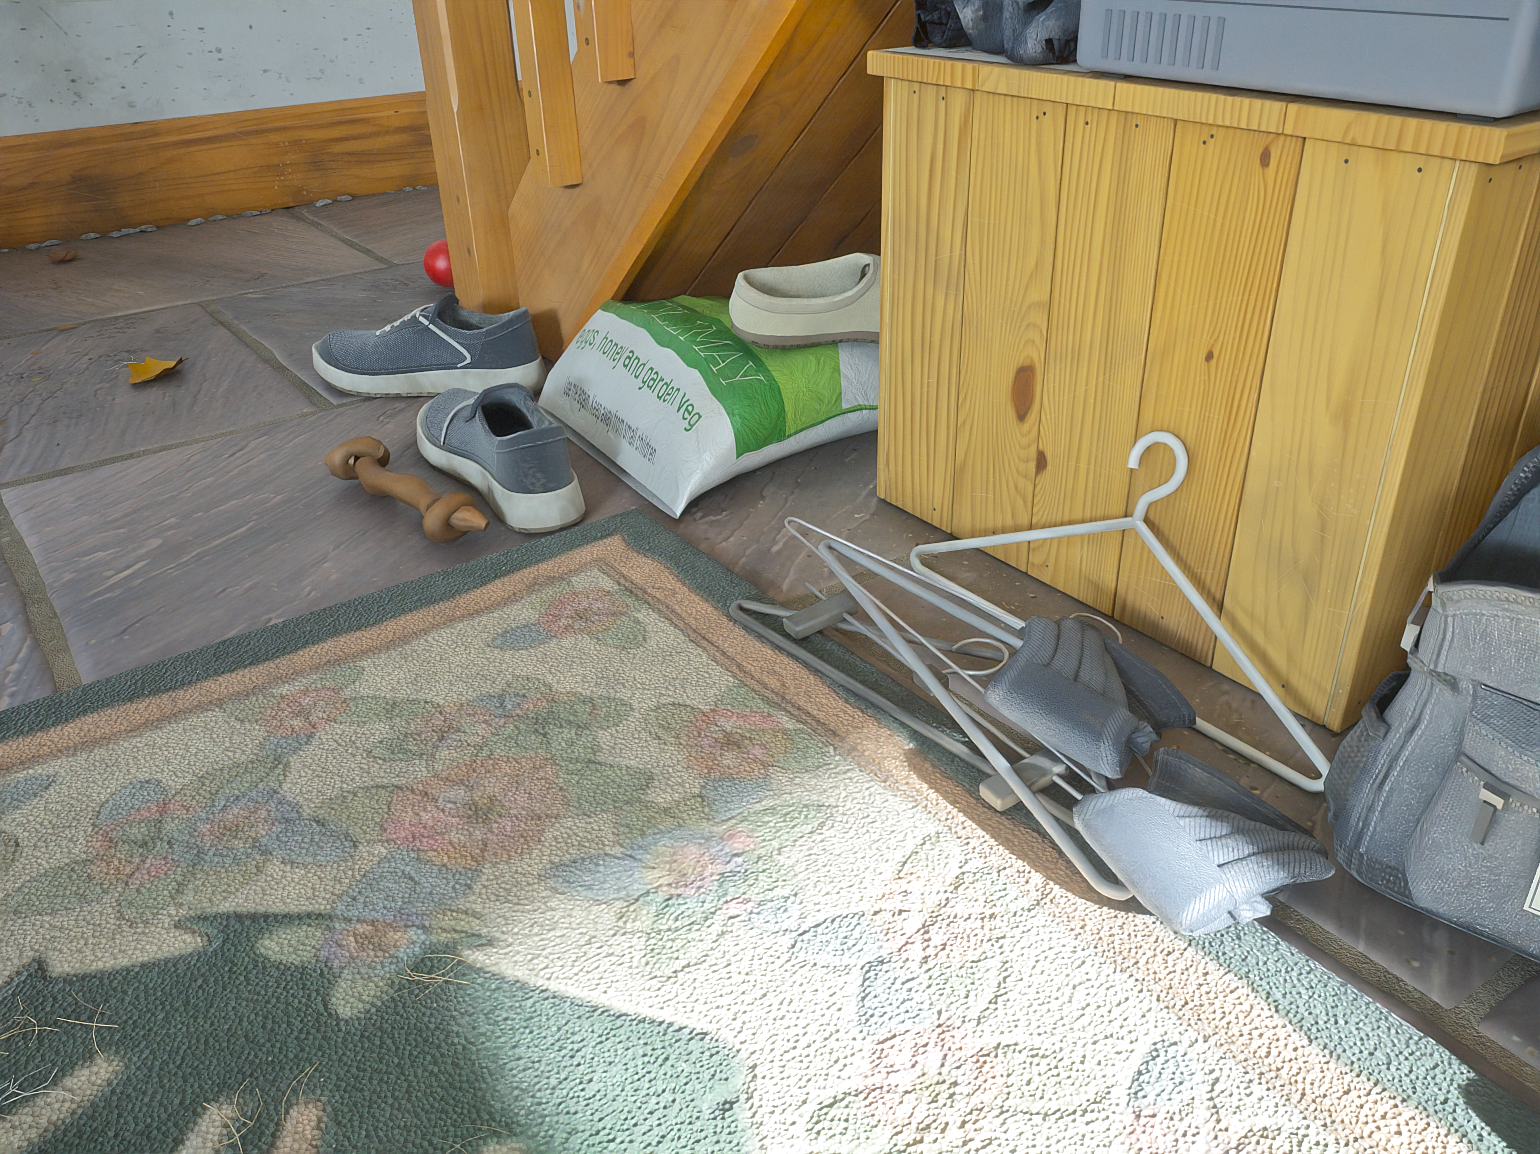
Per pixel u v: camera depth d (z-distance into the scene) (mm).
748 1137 591
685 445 1194
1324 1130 588
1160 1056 626
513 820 796
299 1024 657
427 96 1539
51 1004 673
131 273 2032
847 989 669
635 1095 613
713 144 1165
